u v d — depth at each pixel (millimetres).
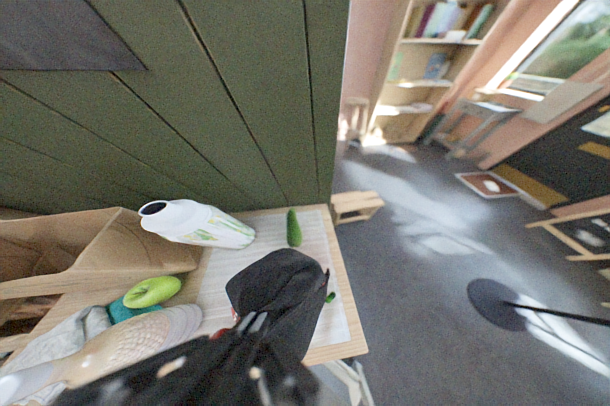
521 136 1588
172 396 58
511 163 1724
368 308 923
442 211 1473
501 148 1765
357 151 2269
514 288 1012
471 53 1483
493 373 747
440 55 1620
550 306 945
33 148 217
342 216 1411
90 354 180
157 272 312
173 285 318
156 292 289
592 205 1261
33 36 127
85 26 126
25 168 246
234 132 238
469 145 2093
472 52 1474
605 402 691
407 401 684
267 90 190
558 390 713
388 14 1308
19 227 259
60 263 323
